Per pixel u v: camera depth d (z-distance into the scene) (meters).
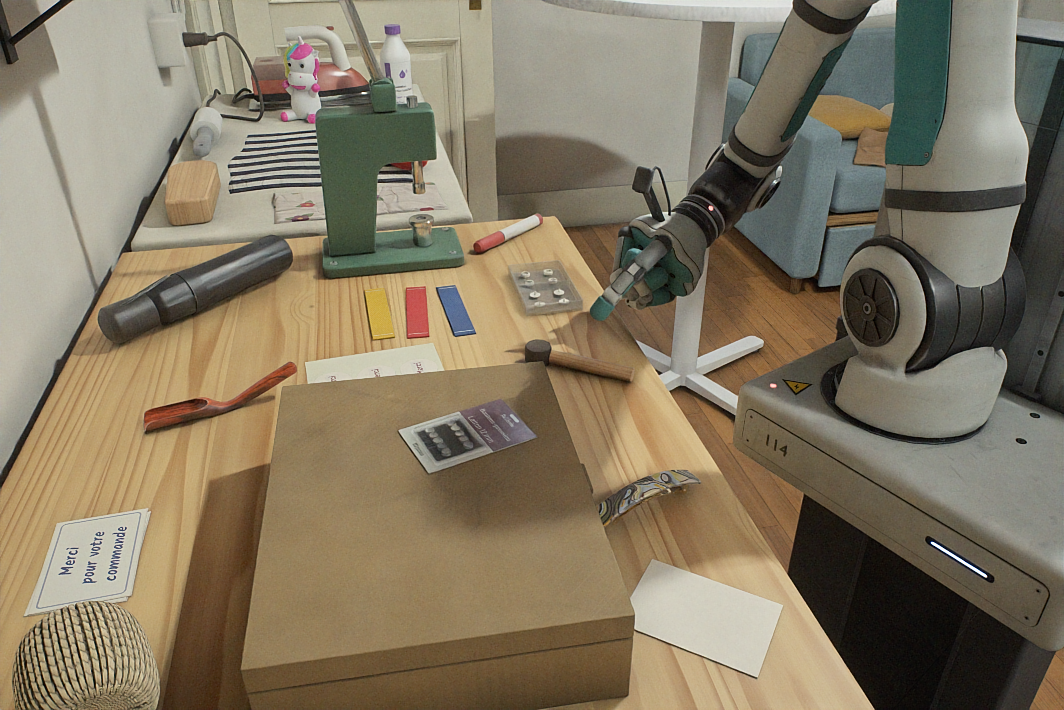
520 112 3.329
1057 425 0.743
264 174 1.442
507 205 3.497
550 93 3.316
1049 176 0.718
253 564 0.644
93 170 1.144
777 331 2.795
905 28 0.656
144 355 0.918
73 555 0.651
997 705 0.922
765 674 0.553
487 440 0.651
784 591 0.615
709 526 0.676
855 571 1.032
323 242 1.146
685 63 3.366
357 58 2.914
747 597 0.609
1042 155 0.715
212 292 0.989
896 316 0.682
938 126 0.639
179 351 0.925
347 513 0.581
